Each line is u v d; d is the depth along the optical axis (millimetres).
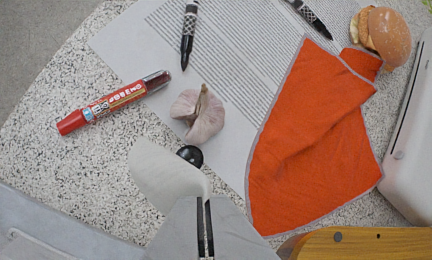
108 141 313
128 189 316
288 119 383
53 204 286
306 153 390
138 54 330
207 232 98
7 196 254
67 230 273
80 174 300
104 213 304
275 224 367
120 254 289
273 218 366
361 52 419
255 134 369
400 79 479
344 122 417
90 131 308
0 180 262
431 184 382
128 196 315
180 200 121
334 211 399
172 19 347
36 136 286
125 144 319
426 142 383
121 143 318
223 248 86
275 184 365
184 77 346
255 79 376
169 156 158
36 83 290
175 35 347
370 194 429
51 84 296
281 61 391
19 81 1046
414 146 378
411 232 351
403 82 482
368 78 440
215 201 119
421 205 374
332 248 314
